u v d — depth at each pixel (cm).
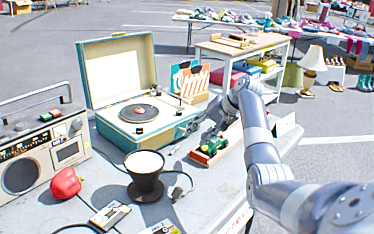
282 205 39.1
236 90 77.1
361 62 523.0
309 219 28.7
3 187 65.8
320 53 337.0
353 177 217.5
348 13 777.7
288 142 115.1
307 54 343.5
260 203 48.5
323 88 403.5
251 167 56.7
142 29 654.1
